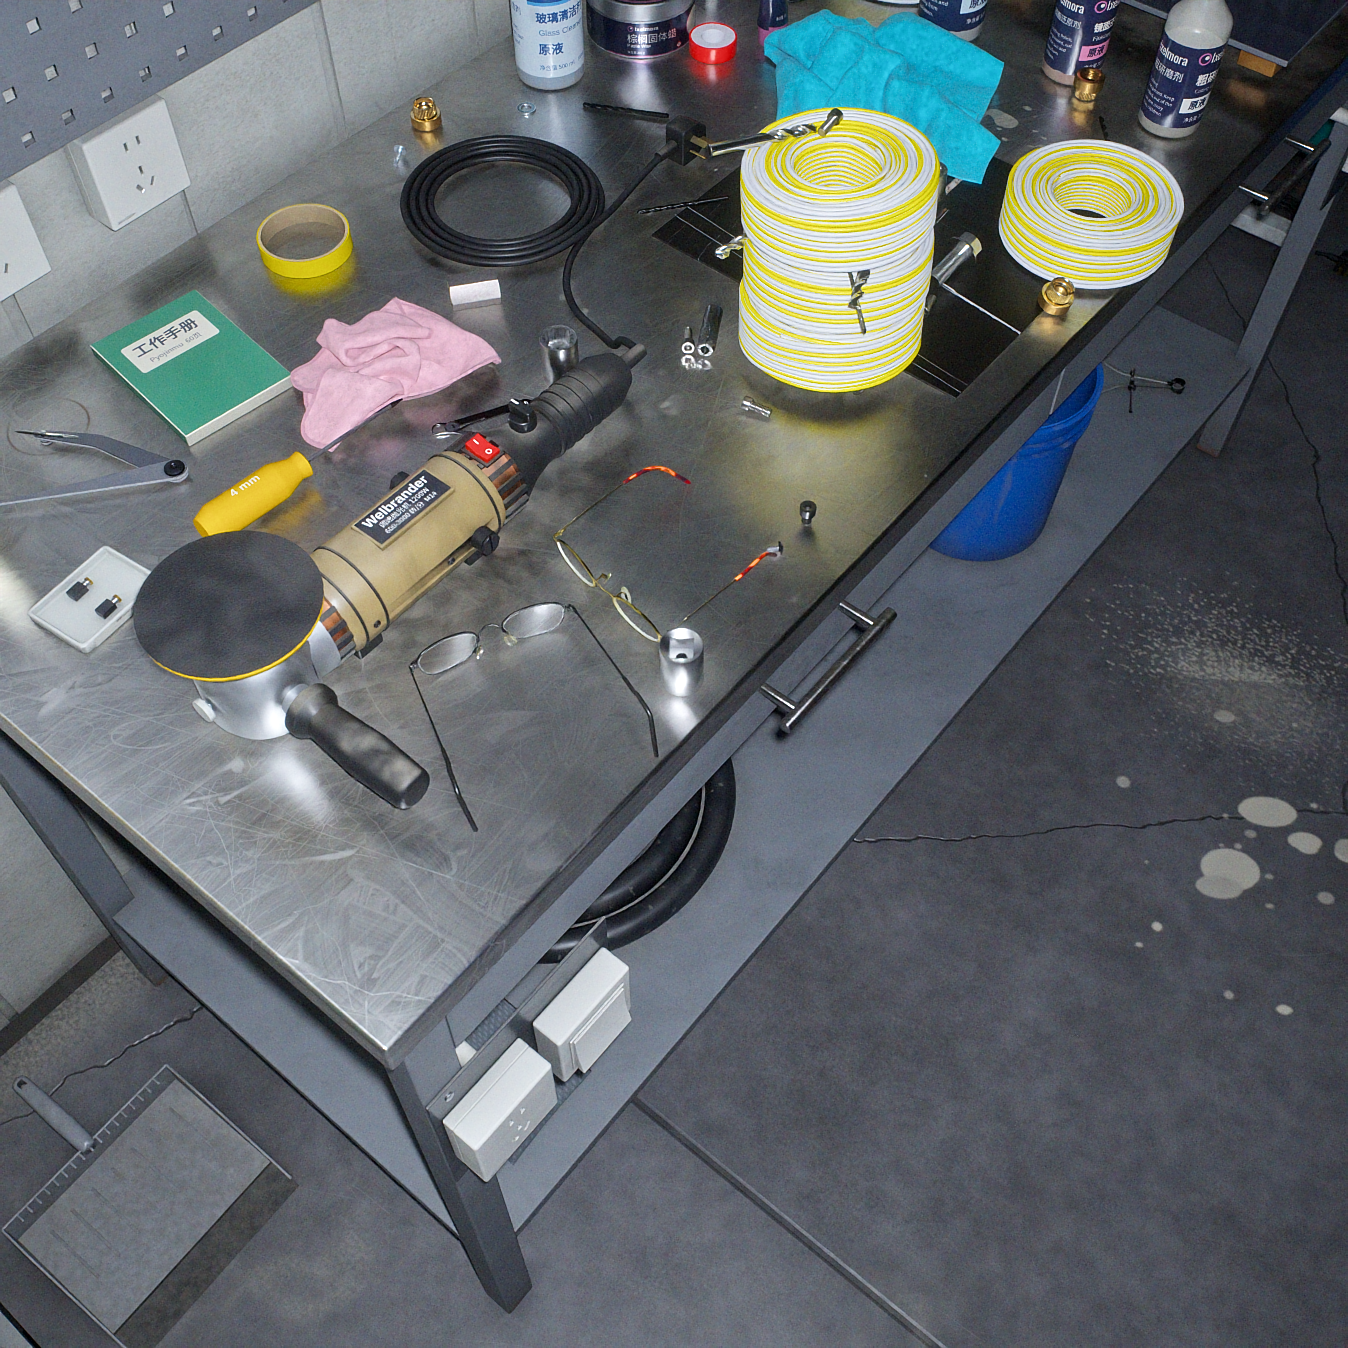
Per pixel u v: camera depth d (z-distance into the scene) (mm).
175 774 1010
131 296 1293
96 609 1080
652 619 1090
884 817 2023
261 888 960
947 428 1206
